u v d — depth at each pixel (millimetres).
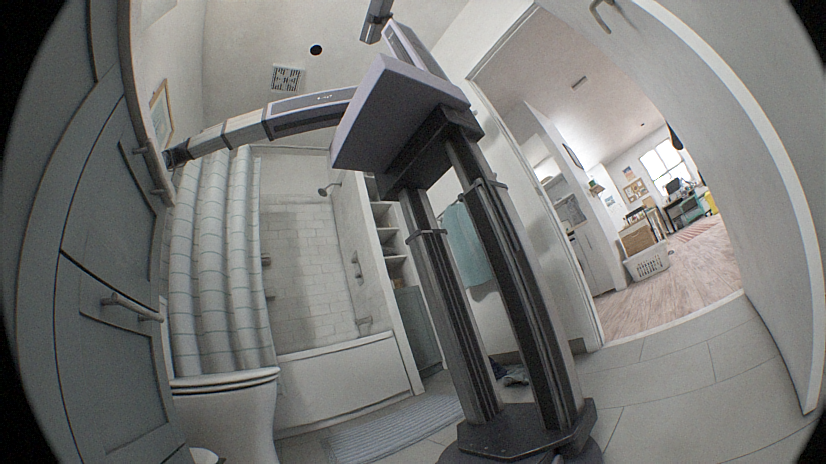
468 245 1664
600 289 2422
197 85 1183
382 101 516
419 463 602
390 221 2633
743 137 148
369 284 1899
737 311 378
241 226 1176
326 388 1212
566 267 1172
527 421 462
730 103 139
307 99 621
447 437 757
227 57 1215
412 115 589
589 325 1056
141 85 130
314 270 2215
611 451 323
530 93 2813
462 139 578
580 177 2684
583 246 2599
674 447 196
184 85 934
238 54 1251
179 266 871
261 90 1683
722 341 347
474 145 630
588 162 5507
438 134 590
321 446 831
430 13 1554
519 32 1287
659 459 199
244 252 1148
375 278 1799
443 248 740
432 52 1935
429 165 708
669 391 377
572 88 2893
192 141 519
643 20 227
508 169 1453
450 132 595
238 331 965
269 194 2251
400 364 1535
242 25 1046
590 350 1038
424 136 620
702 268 1030
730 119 165
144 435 88
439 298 660
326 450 776
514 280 472
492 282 1609
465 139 569
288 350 1755
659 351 612
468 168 569
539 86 2706
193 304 931
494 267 511
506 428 468
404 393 1471
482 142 1599
